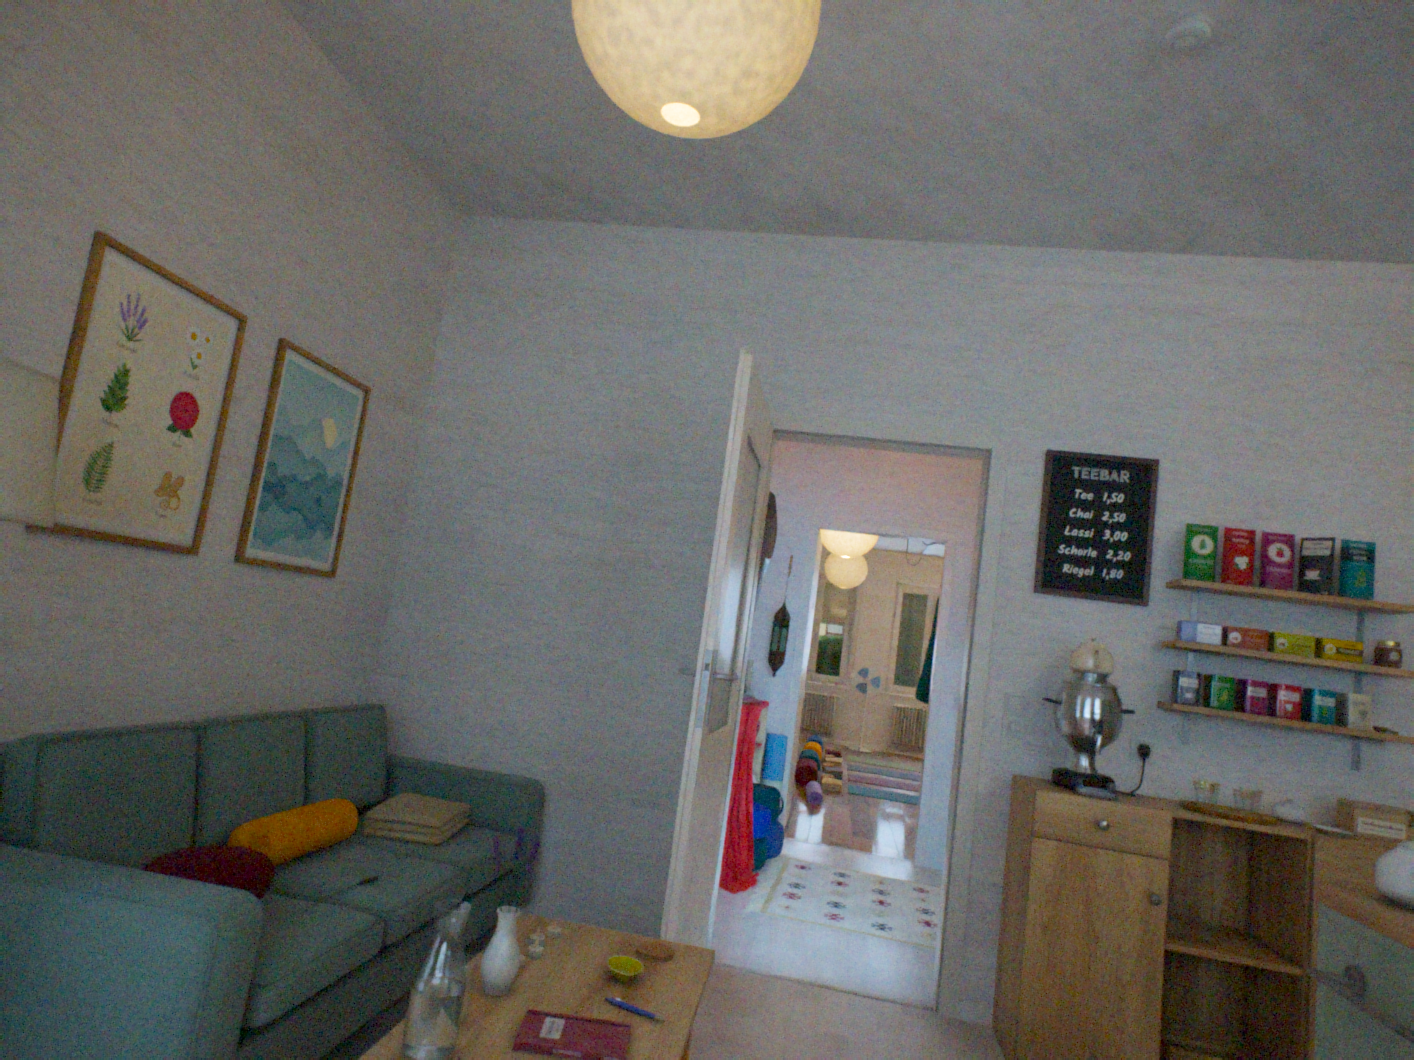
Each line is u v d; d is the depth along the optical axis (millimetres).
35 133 2031
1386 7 2206
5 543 2067
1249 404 3369
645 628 3606
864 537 7831
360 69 3025
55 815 1948
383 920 2270
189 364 2530
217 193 2577
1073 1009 2795
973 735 3335
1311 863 2771
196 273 2532
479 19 2684
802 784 8364
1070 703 3074
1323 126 2657
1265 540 3212
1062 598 3371
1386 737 3006
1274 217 3158
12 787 1923
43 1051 1642
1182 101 2623
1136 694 3282
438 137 3383
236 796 2496
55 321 2125
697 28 1506
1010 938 3037
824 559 13533
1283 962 2785
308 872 2426
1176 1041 2986
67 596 2242
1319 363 3352
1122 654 3309
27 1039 1652
